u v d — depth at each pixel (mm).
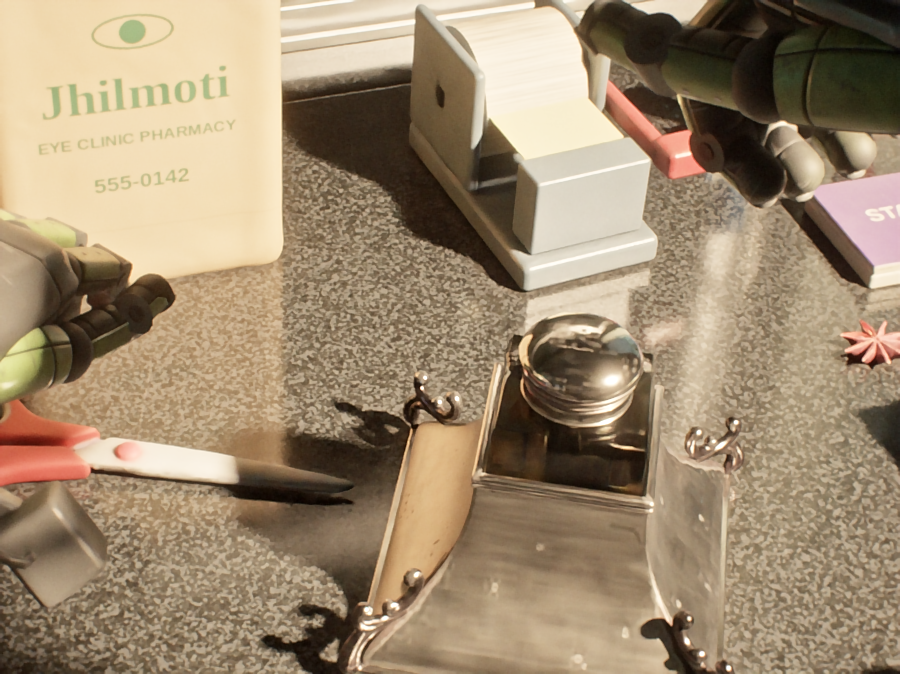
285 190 908
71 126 776
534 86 871
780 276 876
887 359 819
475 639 661
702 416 792
